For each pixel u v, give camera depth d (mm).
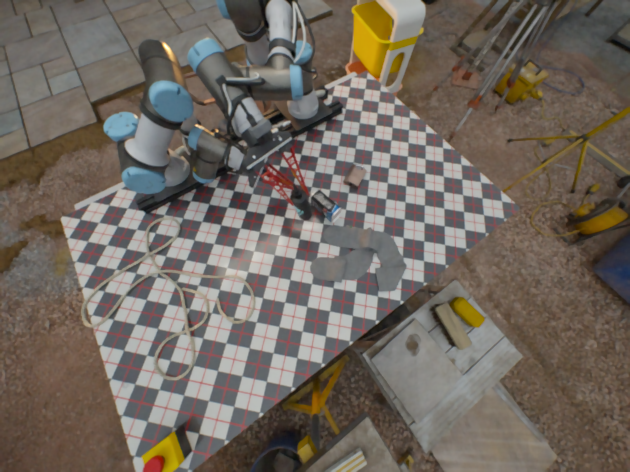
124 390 553
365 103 916
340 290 645
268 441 1187
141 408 540
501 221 728
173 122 453
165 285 646
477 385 860
